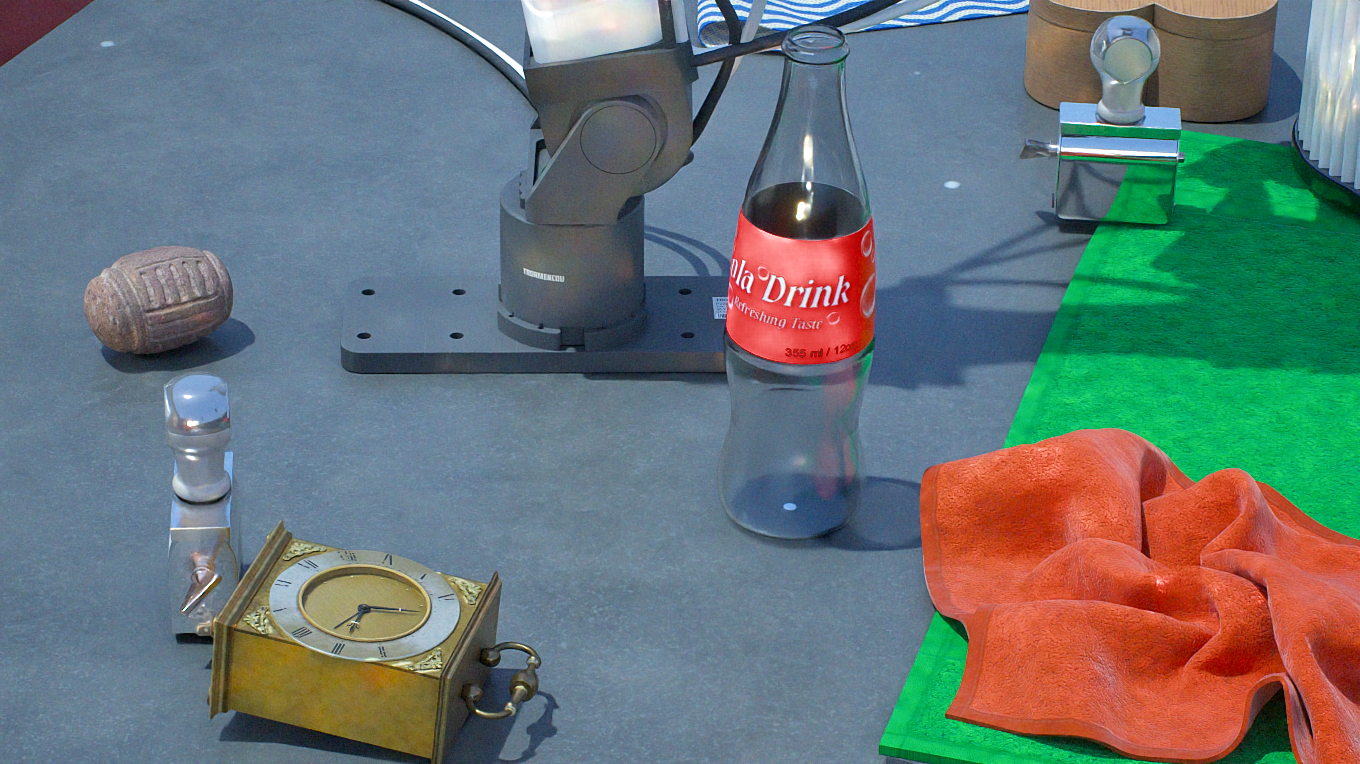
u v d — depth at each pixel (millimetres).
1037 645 1298
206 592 1308
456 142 1721
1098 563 1338
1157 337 1550
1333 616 1285
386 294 1562
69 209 1653
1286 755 1277
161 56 1805
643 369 1523
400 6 1857
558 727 1294
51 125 1732
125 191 1670
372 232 1637
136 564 1386
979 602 1359
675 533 1412
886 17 1457
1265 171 1695
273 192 1671
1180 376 1519
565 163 1467
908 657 1337
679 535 1411
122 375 1517
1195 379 1517
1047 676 1289
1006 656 1306
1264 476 1448
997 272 1611
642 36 1448
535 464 1457
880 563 1394
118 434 1474
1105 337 1549
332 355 1535
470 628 1273
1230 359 1533
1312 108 1677
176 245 1623
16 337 1545
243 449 1464
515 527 1414
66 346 1539
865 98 1772
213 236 1631
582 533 1411
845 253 1343
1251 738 1286
